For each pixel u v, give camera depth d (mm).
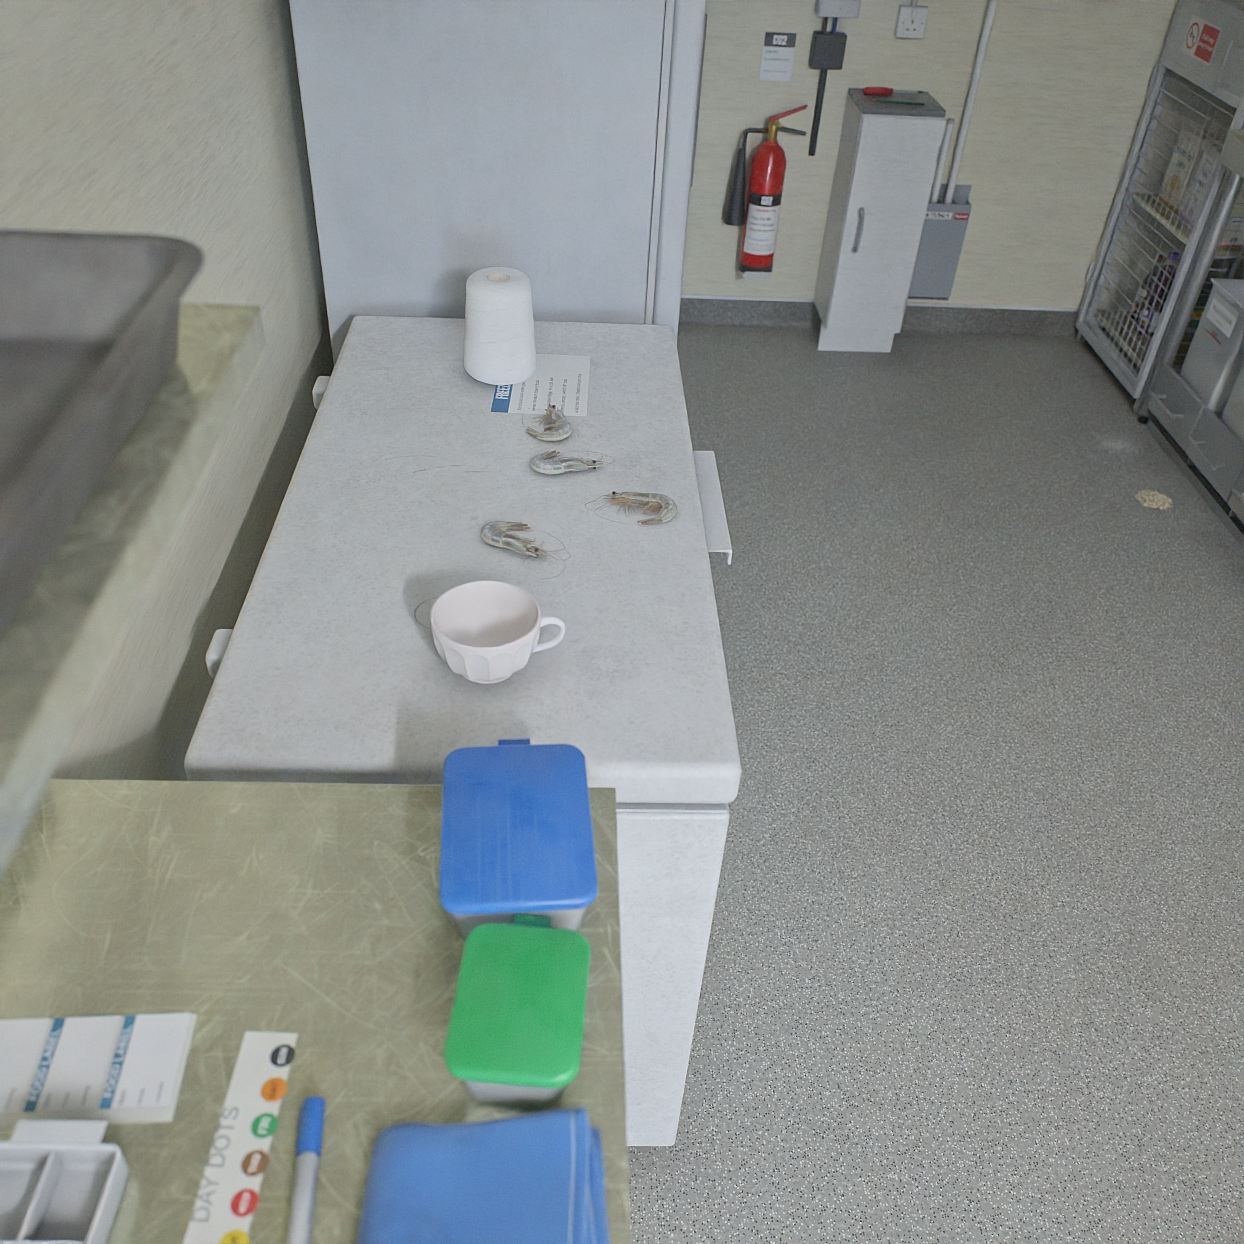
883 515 3111
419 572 1381
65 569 507
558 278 2000
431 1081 826
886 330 3818
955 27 3462
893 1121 1747
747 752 2366
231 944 909
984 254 3927
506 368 1744
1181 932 2052
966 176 3754
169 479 575
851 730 2432
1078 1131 1747
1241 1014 1923
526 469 1581
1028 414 3622
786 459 3327
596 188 1901
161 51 1323
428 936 924
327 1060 835
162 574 1366
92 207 1142
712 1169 1676
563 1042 789
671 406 1747
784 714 2463
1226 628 2778
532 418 1696
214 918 928
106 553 518
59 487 499
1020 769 2362
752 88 3563
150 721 1335
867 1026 1875
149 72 1287
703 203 3792
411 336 1901
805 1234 1609
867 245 3628
